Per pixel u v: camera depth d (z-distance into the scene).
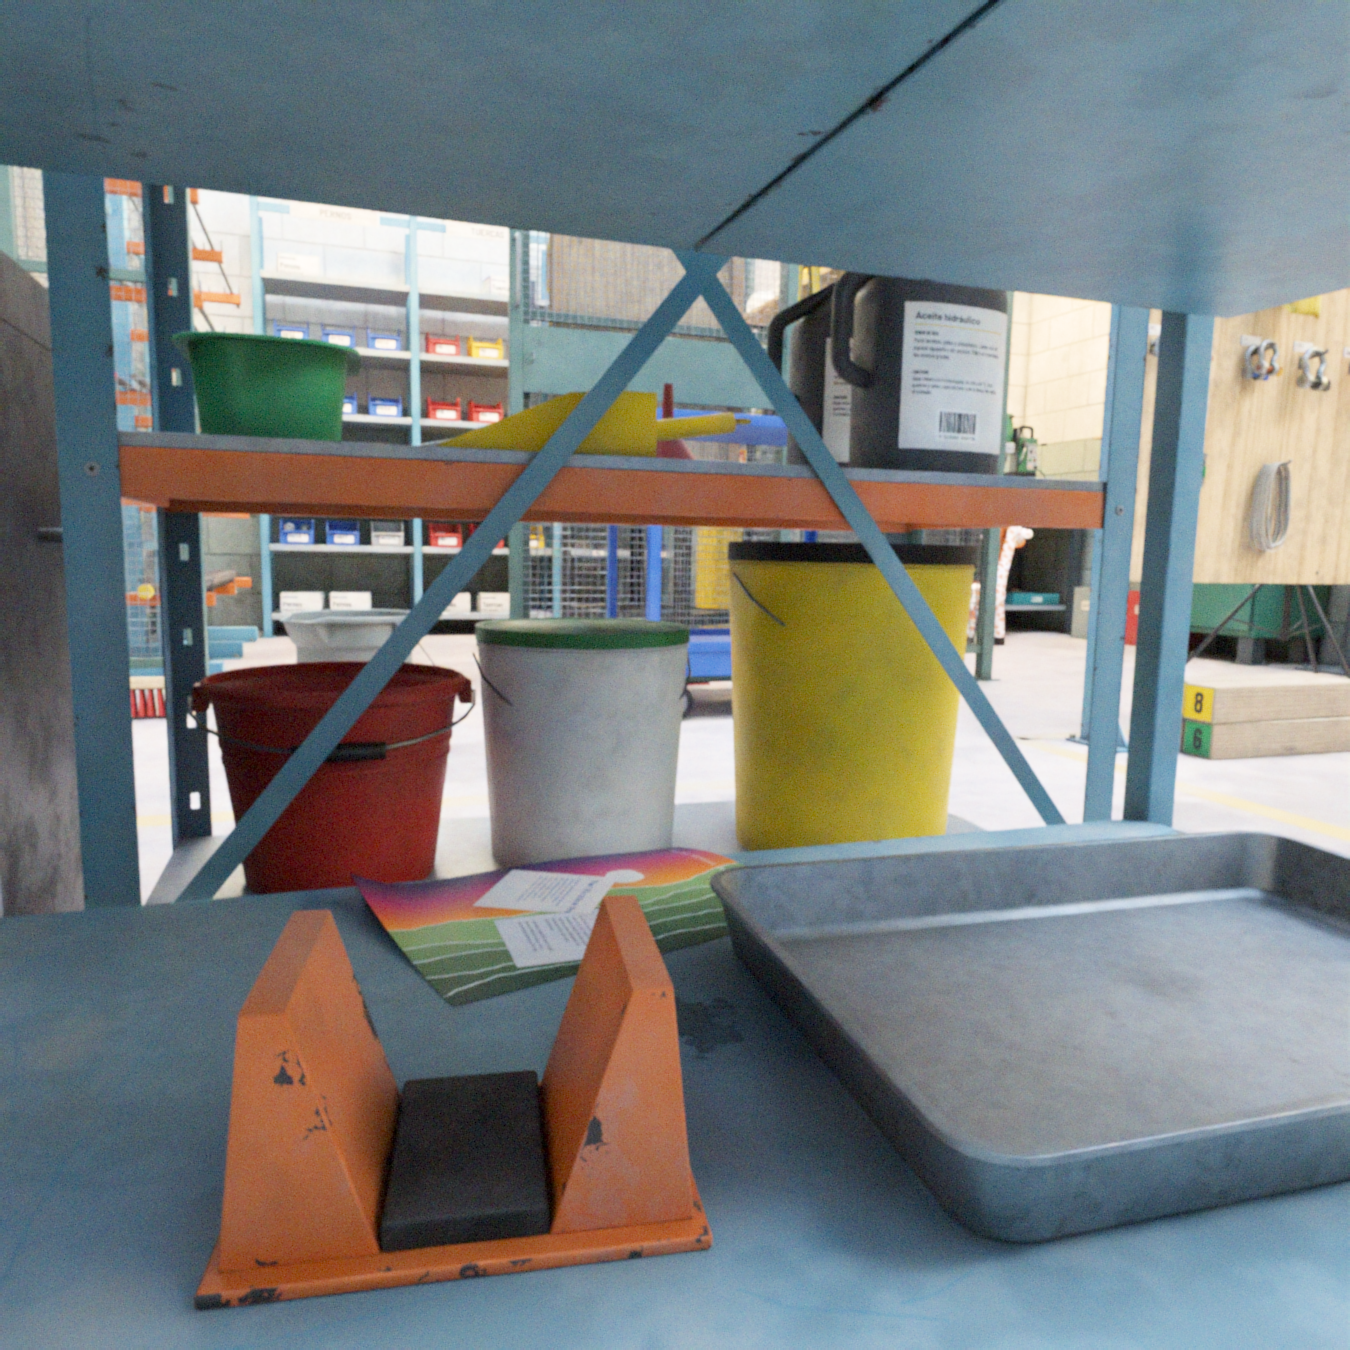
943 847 0.886
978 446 1.078
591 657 1.036
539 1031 0.536
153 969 0.603
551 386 3.086
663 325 0.864
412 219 4.866
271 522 5.139
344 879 0.989
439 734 1.037
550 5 0.387
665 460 0.889
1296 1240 0.383
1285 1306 0.349
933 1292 0.352
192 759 1.199
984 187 0.570
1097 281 0.759
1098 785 1.093
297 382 0.854
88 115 0.497
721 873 0.648
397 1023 0.541
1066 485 1.034
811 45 0.414
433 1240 0.360
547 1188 0.380
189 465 0.764
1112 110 0.468
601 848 1.077
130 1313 0.335
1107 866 0.737
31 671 0.895
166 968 0.604
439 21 0.401
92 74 0.453
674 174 0.560
